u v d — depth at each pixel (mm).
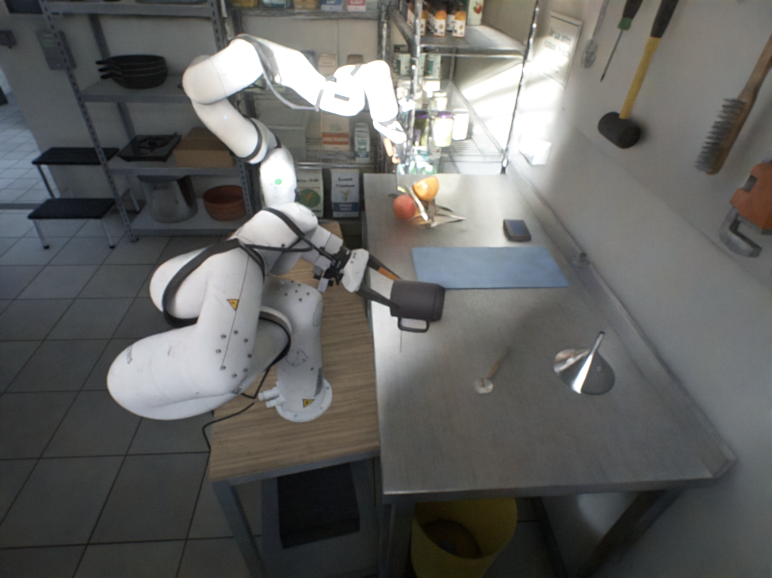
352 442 882
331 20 2601
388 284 1206
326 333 1124
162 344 479
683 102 851
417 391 921
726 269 779
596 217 1194
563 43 1359
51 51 2548
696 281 848
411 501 771
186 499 1606
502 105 1926
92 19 2512
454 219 1506
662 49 906
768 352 701
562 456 814
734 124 700
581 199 1272
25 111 2801
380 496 1641
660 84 914
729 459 755
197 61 1004
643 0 963
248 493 1632
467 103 2445
